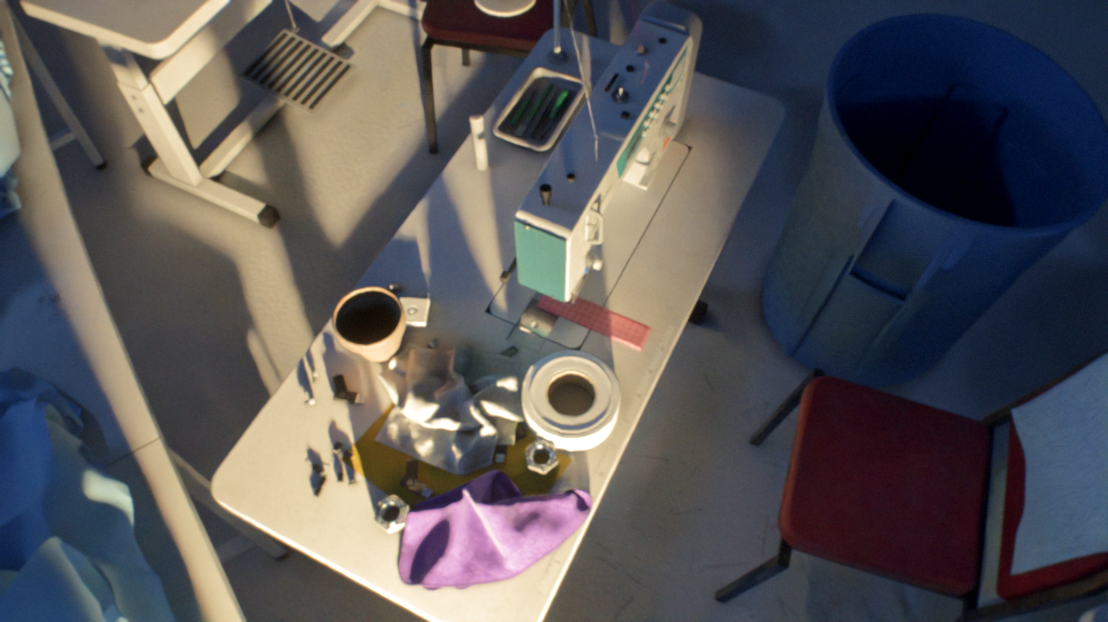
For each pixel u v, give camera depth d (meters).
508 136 1.513
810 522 1.443
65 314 1.334
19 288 1.361
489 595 1.109
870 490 1.474
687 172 1.502
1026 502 1.341
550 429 1.178
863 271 1.595
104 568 1.027
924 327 1.791
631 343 1.309
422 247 1.410
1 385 1.229
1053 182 1.723
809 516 1.449
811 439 1.524
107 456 1.207
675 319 1.338
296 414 1.245
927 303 1.699
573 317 1.334
